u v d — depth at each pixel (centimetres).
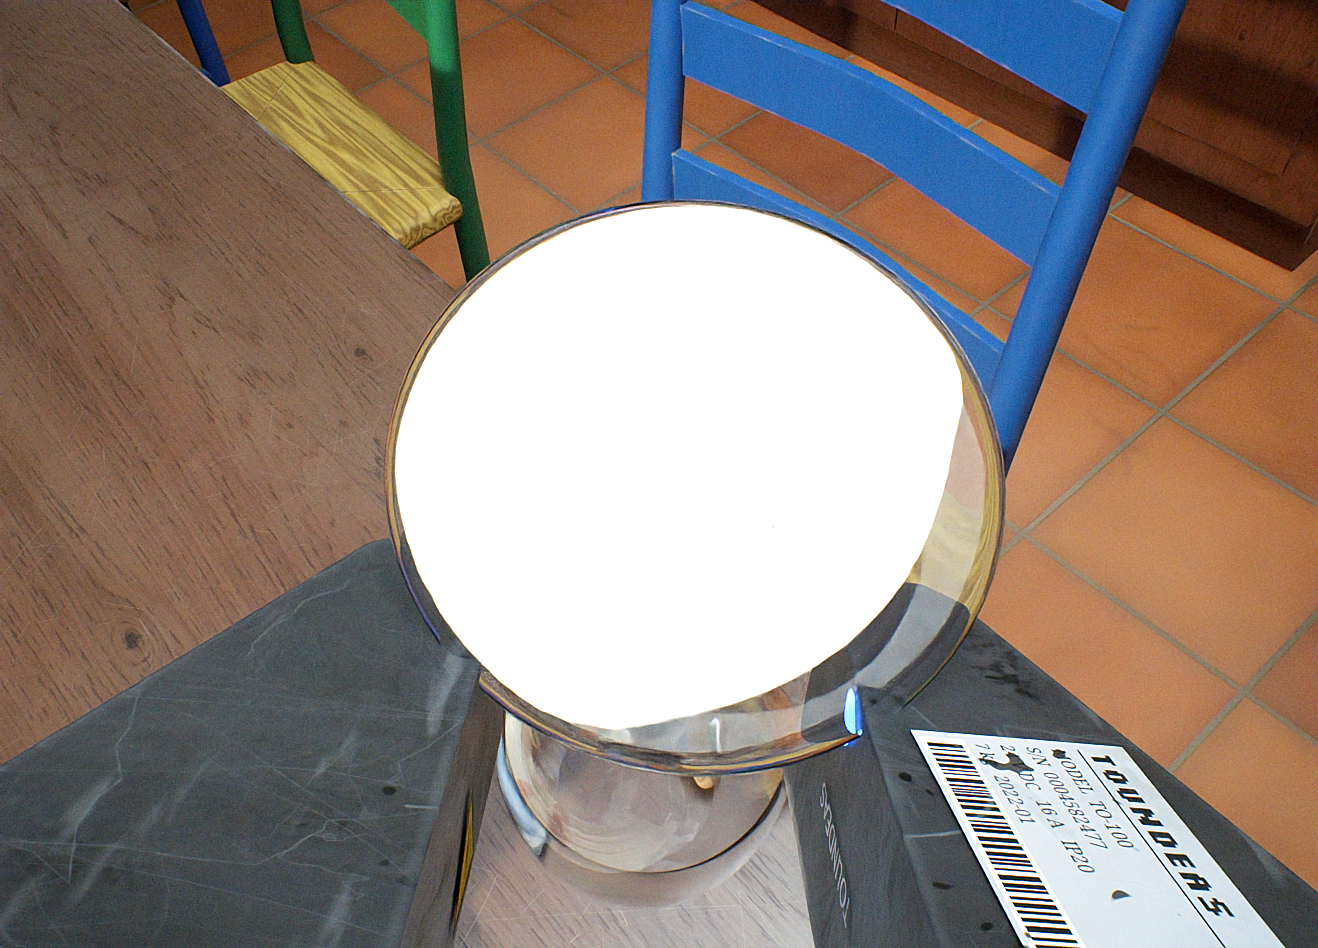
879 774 8.9
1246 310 168.9
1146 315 169.7
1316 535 143.7
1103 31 62.6
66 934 6.5
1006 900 7.6
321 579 10.9
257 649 9.6
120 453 63.6
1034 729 9.8
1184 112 169.9
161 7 246.2
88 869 7.0
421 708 9.0
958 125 74.4
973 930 7.3
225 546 59.0
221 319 70.0
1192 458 152.5
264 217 76.1
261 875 7.1
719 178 92.5
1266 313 168.2
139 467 62.8
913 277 83.3
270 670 9.3
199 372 67.2
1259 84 159.2
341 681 9.3
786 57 82.0
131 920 6.7
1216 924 7.7
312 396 65.4
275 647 9.7
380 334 68.3
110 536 59.9
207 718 8.6
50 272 73.9
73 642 55.9
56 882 6.9
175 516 60.5
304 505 60.4
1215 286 172.4
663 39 87.7
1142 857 8.2
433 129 212.1
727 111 209.5
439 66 114.7
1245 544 143.5
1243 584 140.0
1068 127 189.7
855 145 82.4
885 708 9.7
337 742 8.5
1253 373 161.1
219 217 76.4
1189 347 165.1
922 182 78.6
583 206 195.0
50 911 6.7
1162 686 132.2
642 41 226.2
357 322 69.1
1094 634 137.0
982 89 199.1
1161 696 131.4
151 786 7.8
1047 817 8.5
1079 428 157.0
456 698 9.2
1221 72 162.4
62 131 83.9
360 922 6.8
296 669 9.4
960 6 70.2
